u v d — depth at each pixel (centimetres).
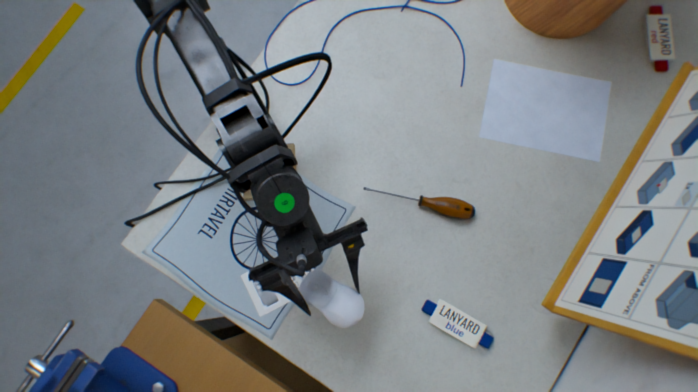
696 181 72.3
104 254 184.8
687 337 59.8
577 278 80.1
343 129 98.9
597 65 101.0
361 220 75.5
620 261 74.9
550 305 80.6
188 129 192.4
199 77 70.1
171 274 94.4
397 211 96.3
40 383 79.4
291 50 101.6
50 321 181.0
